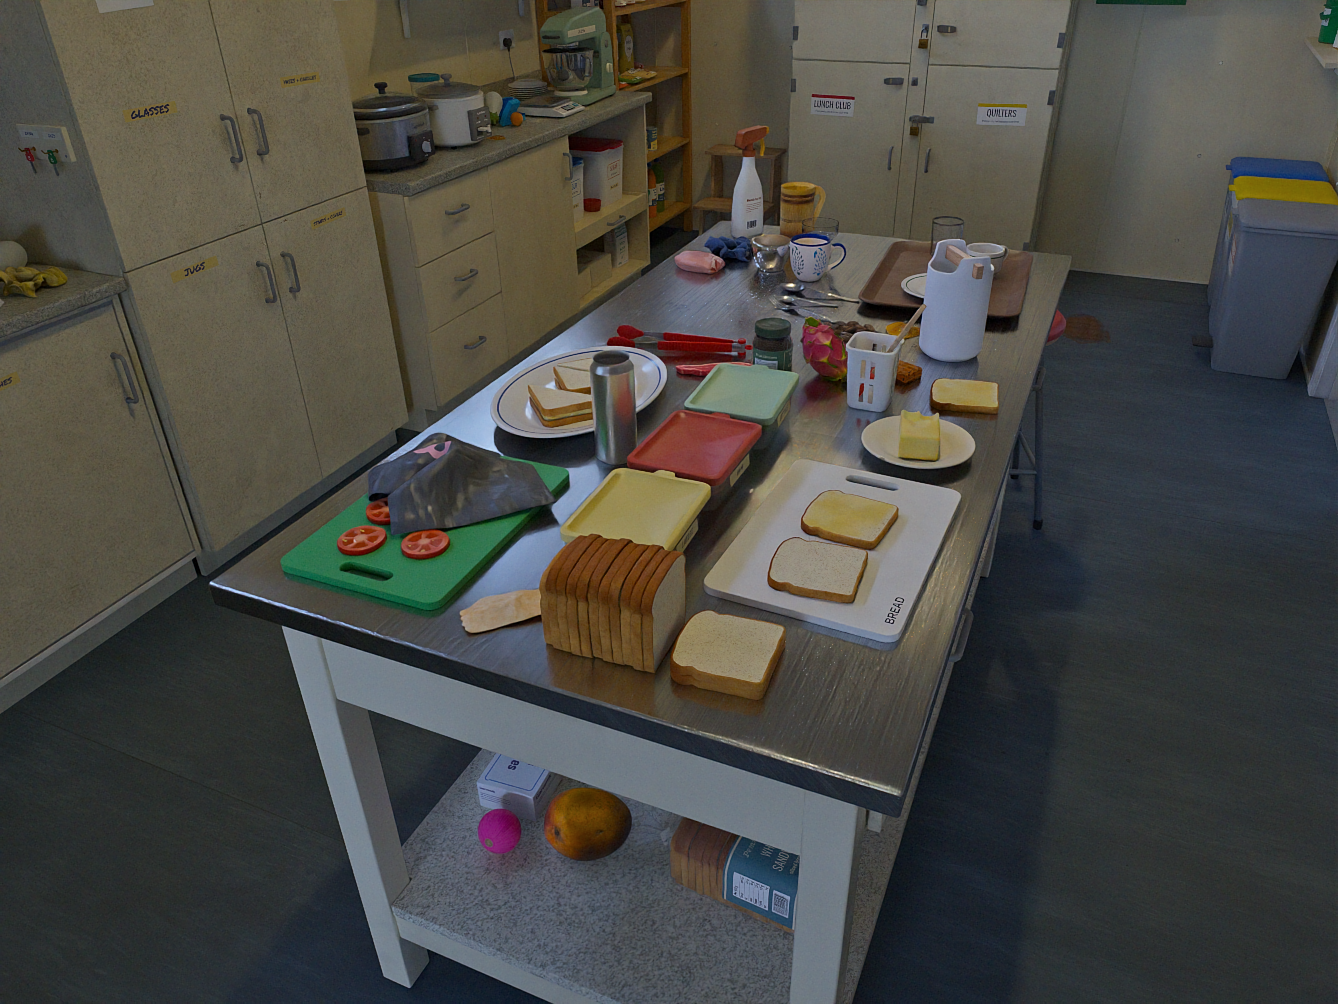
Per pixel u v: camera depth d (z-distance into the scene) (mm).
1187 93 4430
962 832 2005
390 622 1183
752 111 5269
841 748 993
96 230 2301
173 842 2023
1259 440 3407
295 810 2089
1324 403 3641
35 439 2251
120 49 2210
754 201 2462
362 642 1182
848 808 1051
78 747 2260
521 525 1355
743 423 1466
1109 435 3460
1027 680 2390
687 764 1136
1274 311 3703
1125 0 4231
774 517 1345
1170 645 2490
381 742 2255
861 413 1638
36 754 2244
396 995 1729
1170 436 3445
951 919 1835
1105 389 3781
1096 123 4635
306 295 2877
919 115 4516
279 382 2848
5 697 2364
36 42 2088
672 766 1148
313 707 1396
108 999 1733
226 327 2634
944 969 1750
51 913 1885
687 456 1396
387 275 3290
